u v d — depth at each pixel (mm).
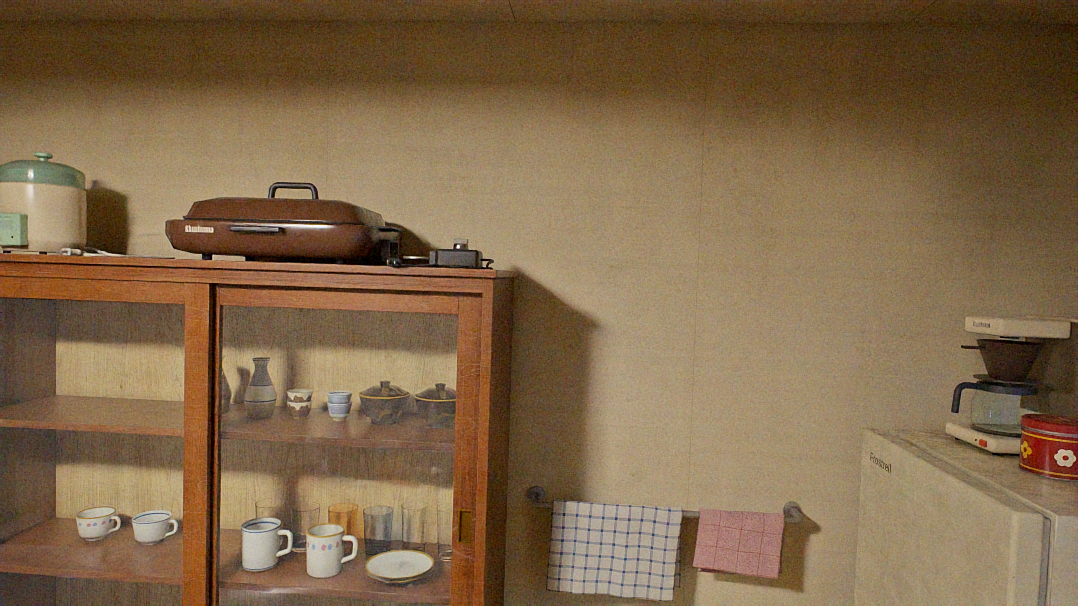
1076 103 1555
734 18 1585
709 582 1671
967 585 1092
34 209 1476
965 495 1108
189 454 1404
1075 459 1149
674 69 1627
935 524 1200
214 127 1728
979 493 1073
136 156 1748
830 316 1621
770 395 1640
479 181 1677
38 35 1756
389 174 1695
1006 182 1575
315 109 1704
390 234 1529
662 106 1633
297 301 1393
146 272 1389
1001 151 1573
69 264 1402
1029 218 1574
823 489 1639
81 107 1755
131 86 1741
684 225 1640
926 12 1513
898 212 1598
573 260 1666
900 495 1338
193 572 1414
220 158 1730
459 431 1376
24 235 1466
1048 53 1556
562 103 1652
